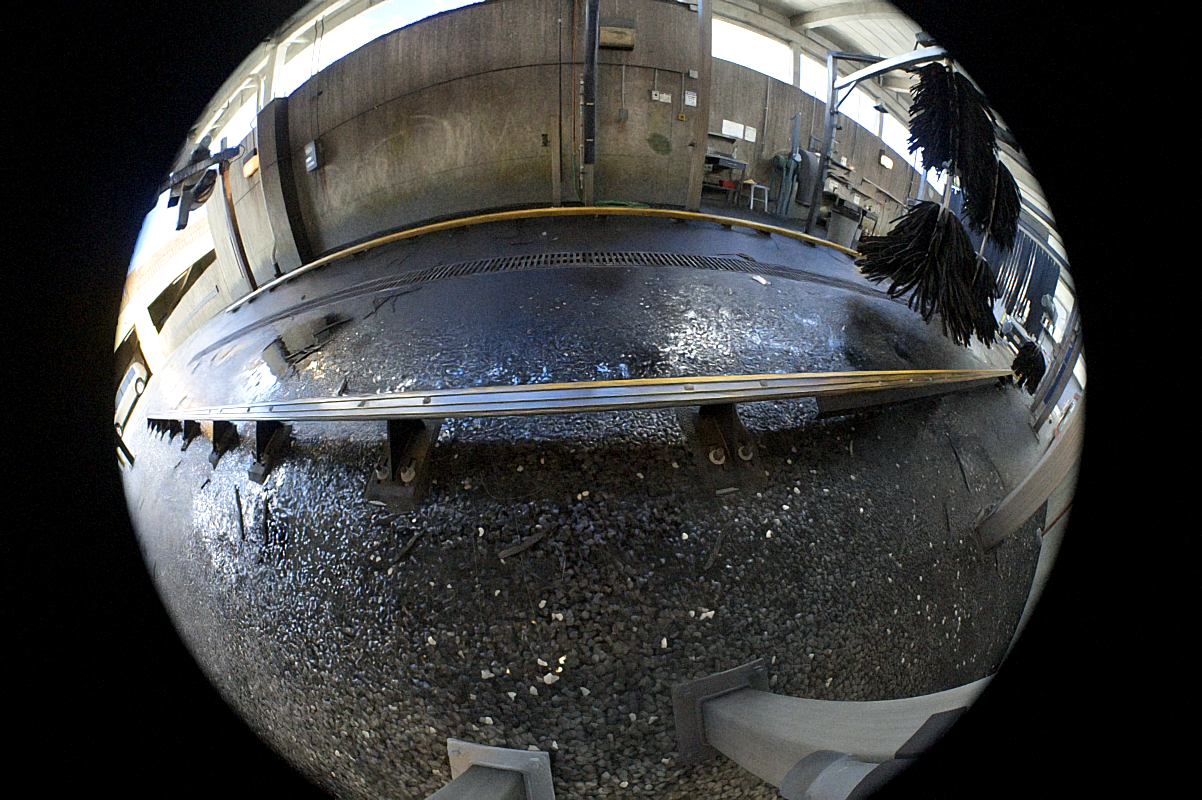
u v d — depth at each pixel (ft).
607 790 0.420
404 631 0.959
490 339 2.815
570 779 0.473
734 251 5.573
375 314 3.408
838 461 1.754
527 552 1.385
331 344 2.893
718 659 0.947
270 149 3.728
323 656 0.653
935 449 1.701
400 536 1.357
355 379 2.369
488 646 0.995
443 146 7.895
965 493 1.232
